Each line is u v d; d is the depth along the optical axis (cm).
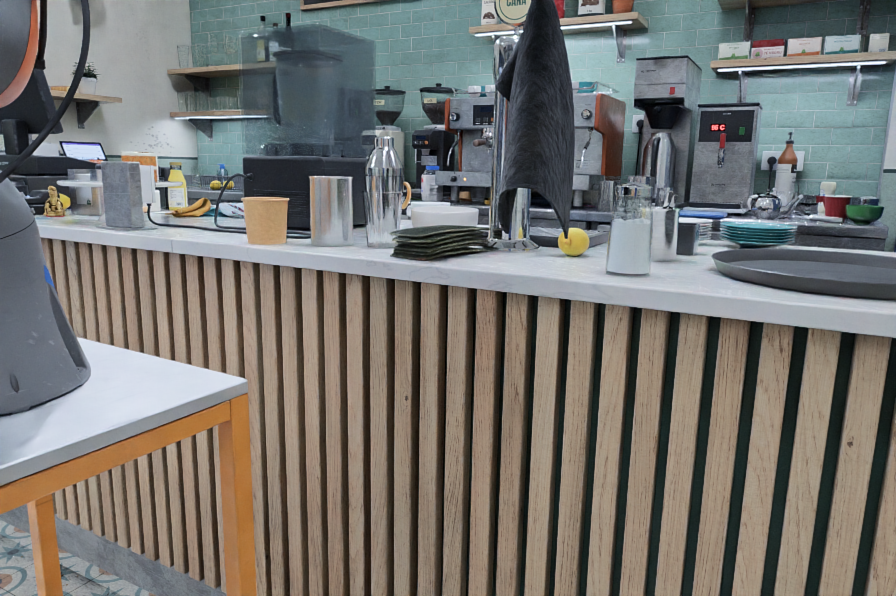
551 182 78.1
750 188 273.5
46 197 179.1
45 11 67.1
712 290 85.6
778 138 293.6
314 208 122.0
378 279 111.9
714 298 83.1
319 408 123.9
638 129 316.8
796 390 85.9
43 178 192.8
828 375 81.4
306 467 127.7
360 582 125.6
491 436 106.3
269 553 139.1
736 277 94.3
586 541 104.2
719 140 274.7
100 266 148.5
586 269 101.3
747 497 88.5
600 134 294.0
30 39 65.5
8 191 62.5
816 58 263.3
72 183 152.3
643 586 97.9
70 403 63.3
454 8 357.9
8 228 61.8
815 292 84.6
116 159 416.3
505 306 104.3
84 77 376.2
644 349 91.9
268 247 119.7
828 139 284.5
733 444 88.2
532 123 77.9
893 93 270.9
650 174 274.9
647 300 87.2
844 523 83.2
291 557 133.8
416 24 370.5
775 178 296.9
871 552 83.9
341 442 122.5
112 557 169.1
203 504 144.6
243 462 72.3
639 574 97.8
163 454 149.7
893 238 279.1
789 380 86.1
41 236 152.0
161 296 140.2
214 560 146.4
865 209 228.8
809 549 85.8
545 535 104.4
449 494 112.1
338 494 124.6
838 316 76.8
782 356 83.5
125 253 143.4
